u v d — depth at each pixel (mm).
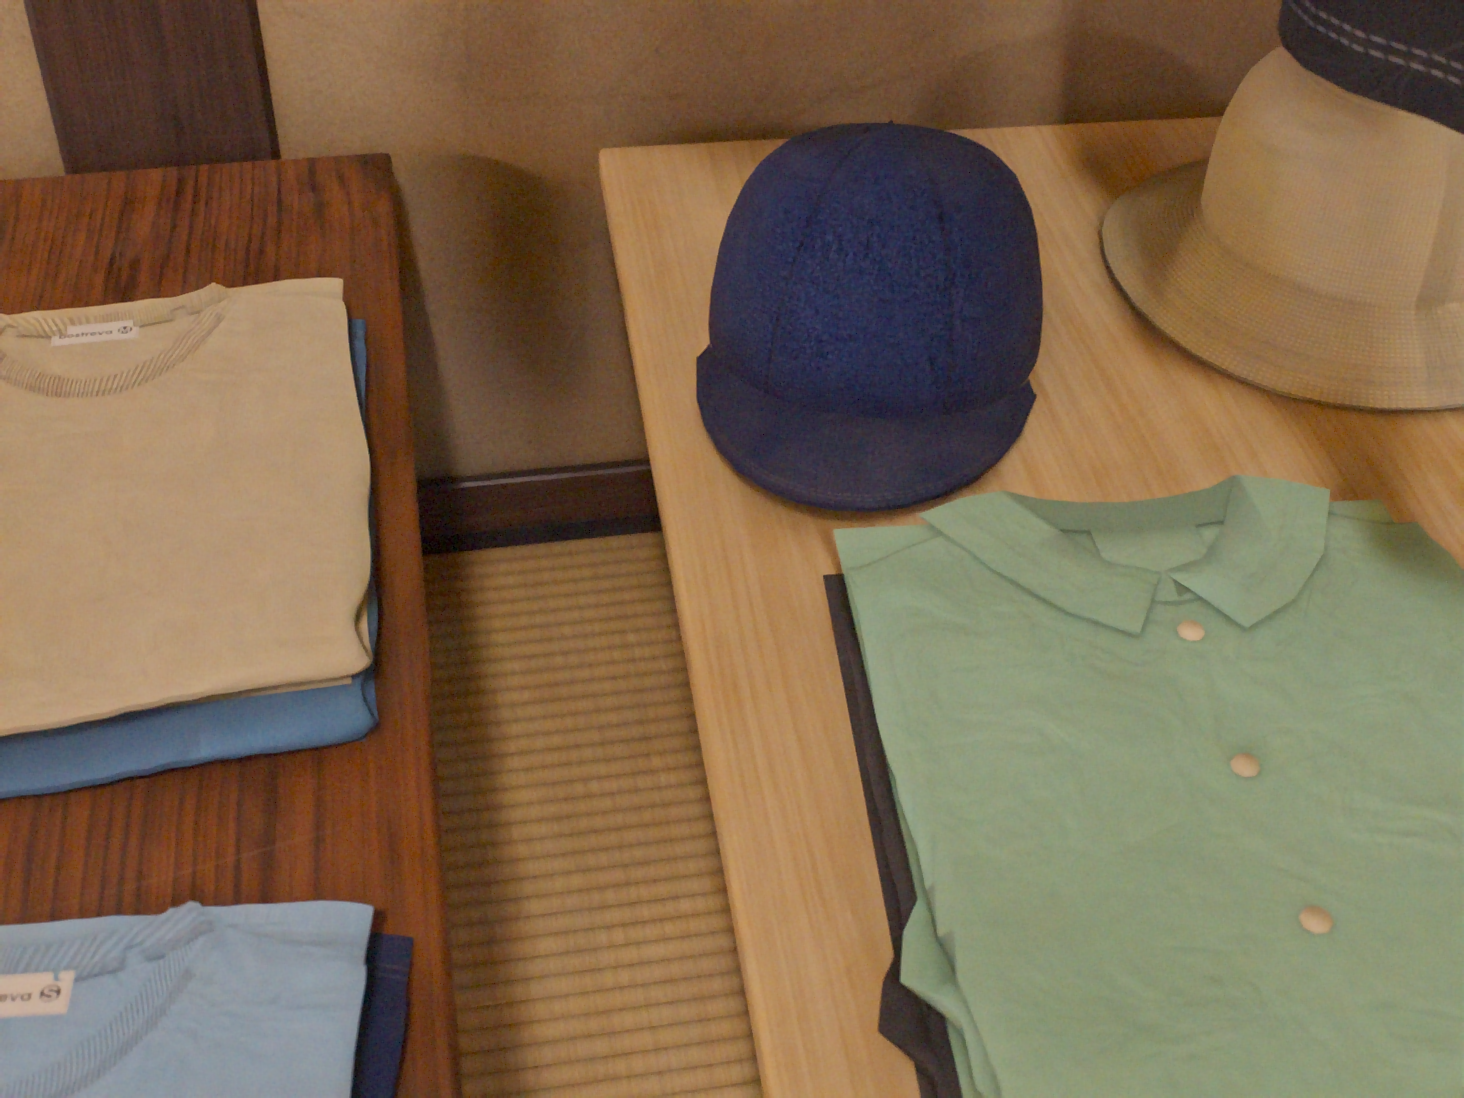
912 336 835
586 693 1169
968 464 833
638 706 1161
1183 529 762
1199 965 578
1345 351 903
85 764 666
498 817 1087
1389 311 907
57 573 720
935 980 574
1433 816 634
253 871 646
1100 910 595
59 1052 553
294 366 826
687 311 951
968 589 723
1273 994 571
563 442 1267
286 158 1091
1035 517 766
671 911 1035
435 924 630
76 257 962
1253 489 782
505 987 993
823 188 838
